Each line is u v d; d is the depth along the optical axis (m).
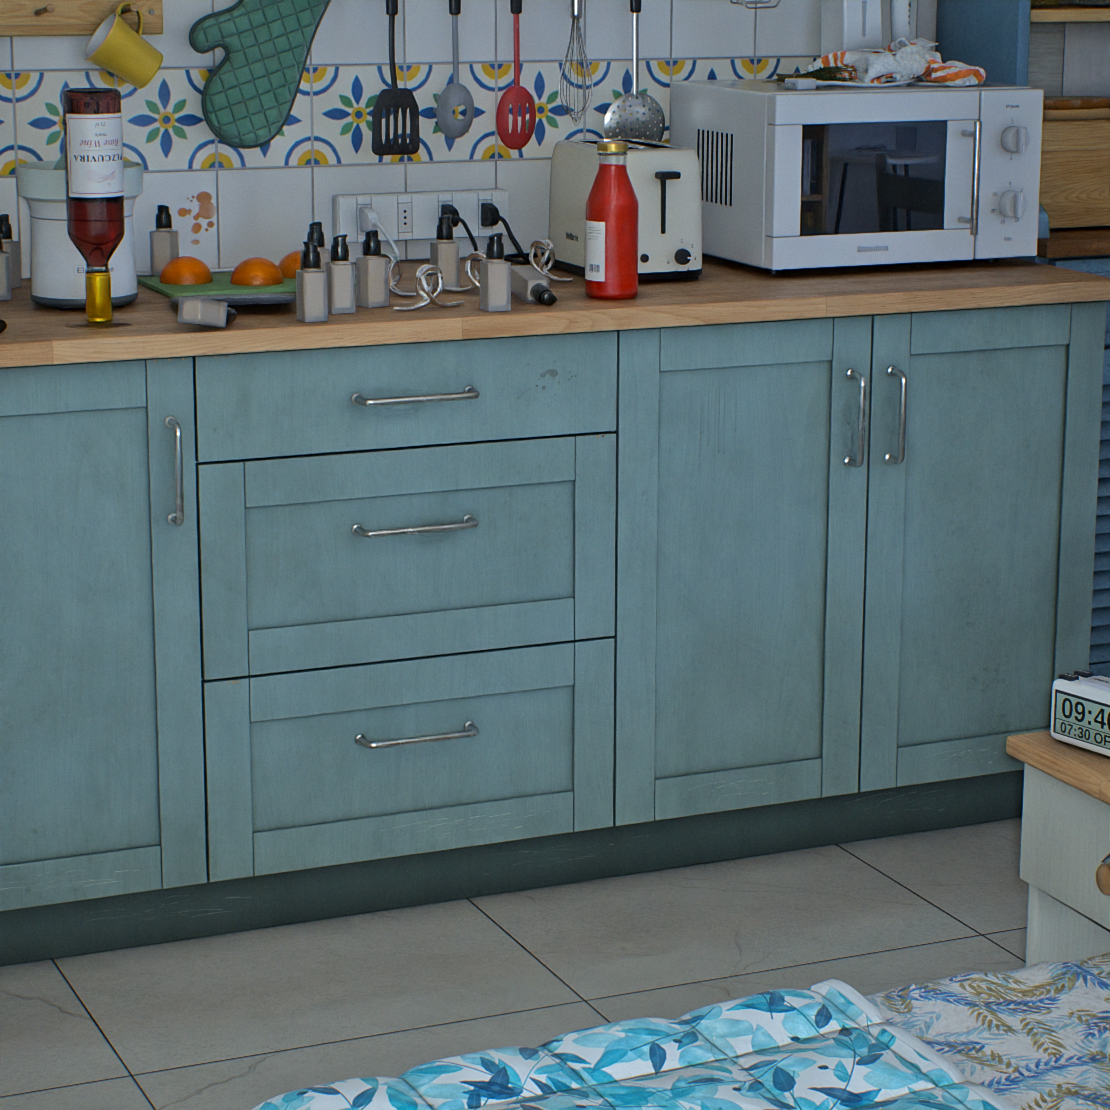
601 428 3.766
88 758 3.574
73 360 3.428
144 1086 3.277
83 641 3.537
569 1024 3.466
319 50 4.103
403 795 3.769
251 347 3.518
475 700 3.782
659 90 4.338
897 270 4.132
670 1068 2.057
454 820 3.802
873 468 3.955
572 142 4.087
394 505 3.673
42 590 3.501
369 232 3.701
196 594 3.580
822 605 3.976
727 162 4.119
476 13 4.190
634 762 3.898
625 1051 2.069
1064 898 2.730
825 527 3.951
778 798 4.009
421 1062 3.349
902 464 3.974
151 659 3.580
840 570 3.969
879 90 4.062
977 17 4.394
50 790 3.562
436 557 3.713
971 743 4.126
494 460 3.711
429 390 3.652
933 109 4.068
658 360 3.779
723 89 4.111
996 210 4.149
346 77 4.127
